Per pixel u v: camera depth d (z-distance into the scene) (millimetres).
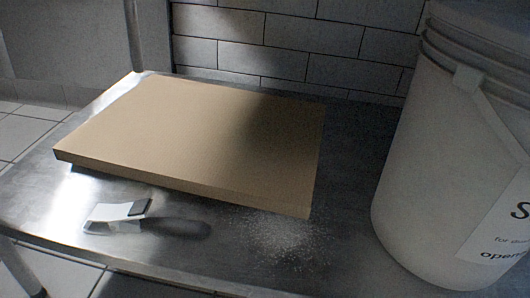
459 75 306
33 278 632
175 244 481
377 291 445
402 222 456
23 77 1312
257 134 661
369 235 532
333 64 965
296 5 878
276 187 530
